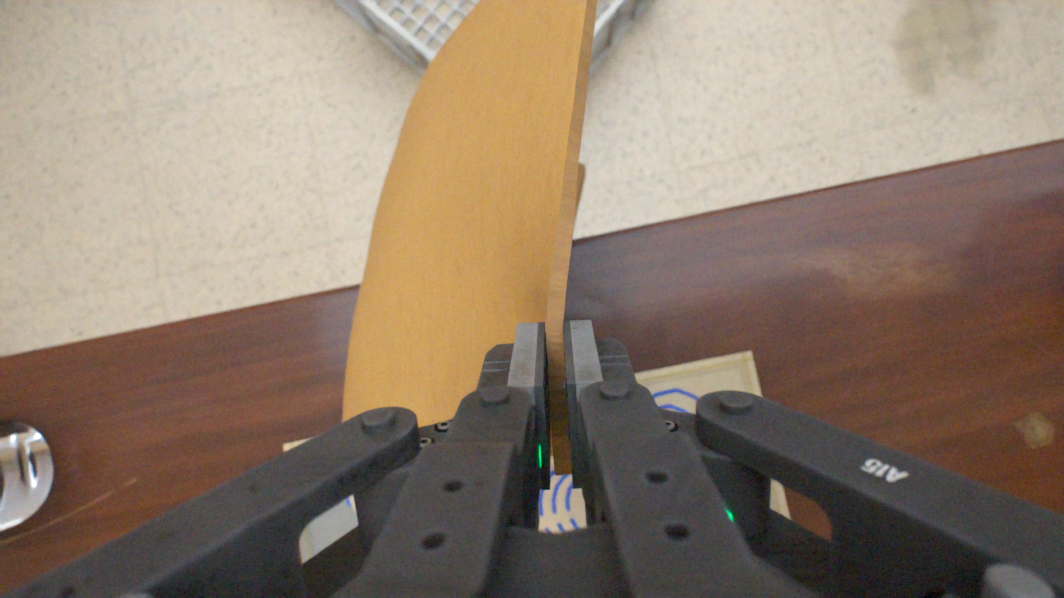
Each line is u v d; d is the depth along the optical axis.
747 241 0.319
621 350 0.127
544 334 0.128
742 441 0.082
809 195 0.320
